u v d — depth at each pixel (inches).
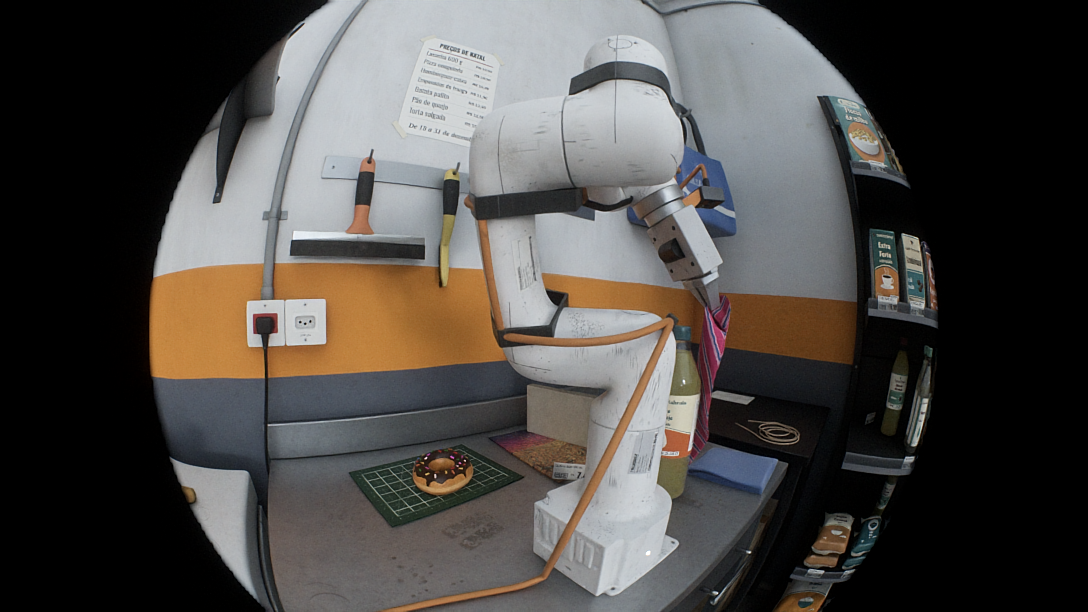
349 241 20.09
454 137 25.48
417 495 17.94
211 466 14.41
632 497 12.46
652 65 8.00
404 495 17.71
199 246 13.60
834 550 17.54
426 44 21.87
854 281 29.90
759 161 39.12
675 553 13.28
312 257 20.11
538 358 13.05
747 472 19.77
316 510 14.19
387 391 24.49
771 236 39.60
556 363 12.91
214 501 9.52
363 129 20.74
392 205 23.32
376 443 23.37
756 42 31.59
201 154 10.73
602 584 10.92
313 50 15.21
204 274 14.36
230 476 13.09
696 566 12.02
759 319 42.05
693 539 14.18
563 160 9.09
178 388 12.59
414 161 23.81
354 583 9.73
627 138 8.19
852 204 26.80
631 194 17.53
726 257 45.67
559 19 30.24
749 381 43.34
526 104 8.99
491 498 18.72
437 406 27.15
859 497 25.10
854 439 21.76
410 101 22.51
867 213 25.56
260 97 11.81
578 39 32.40
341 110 19.19
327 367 21.50
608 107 8.10
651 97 7.89
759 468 19.95
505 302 12.13
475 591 10.65
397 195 23.44
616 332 12.34
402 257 22.64
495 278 11.68
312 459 19.83
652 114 7.81
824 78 23.38
